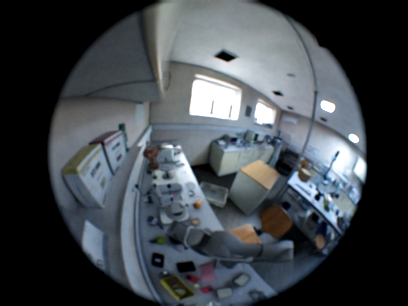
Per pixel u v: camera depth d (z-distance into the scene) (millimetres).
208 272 212
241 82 2014
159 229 449
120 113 410
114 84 124
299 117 2641
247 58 854
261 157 2973
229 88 2185
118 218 102
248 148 2432
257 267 424
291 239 675
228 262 231
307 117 2249
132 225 349
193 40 581
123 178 212
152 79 181
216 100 2233
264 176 1359
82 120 90
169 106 1668
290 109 2688
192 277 162
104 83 85
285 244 91
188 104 1817
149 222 453
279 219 557
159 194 477
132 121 676
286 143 3465
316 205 582
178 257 292
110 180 171
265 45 406
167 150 1171
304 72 435
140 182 788
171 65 1222
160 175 815
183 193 823
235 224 1240
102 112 211
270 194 1918
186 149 2309
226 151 2011
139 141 839
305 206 1191
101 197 102
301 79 637
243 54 777
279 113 3455
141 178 852
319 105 866
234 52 785
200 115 2054
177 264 237
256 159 2851
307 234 482
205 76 1627
